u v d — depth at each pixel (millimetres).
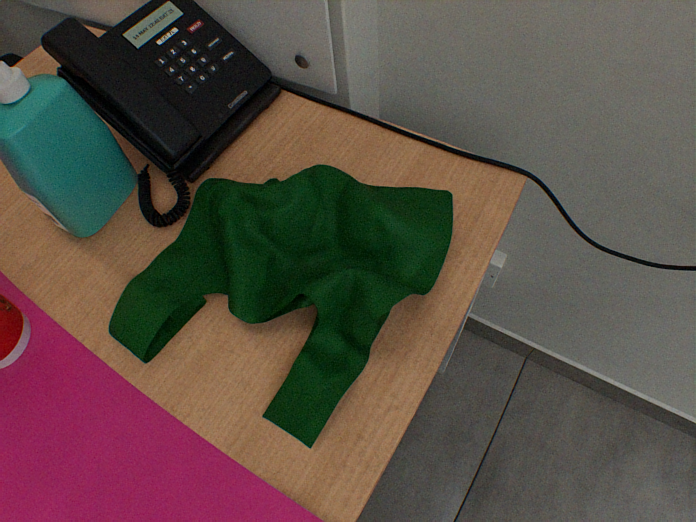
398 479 983
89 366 415
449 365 1122
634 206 596
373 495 968
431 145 537
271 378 399
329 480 348
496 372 1101
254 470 356
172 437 374
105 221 507
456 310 421
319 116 581
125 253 487
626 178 570
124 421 384
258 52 623
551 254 774
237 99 571
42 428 383
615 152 551
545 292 869
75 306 454
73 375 410
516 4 479
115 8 722
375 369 397
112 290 462
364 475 348
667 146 502
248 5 560
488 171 510
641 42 433
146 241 494
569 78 512
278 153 551
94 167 467
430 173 515
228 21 604
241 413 383
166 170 513
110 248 492
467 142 686
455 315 419
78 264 484
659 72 444
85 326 440
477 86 597
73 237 505
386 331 416
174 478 354
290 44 577
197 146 523
